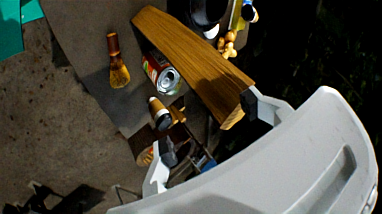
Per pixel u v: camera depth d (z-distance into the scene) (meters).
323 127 0.054
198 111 3.000
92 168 1.786
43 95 0.849
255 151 0.069
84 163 1.624
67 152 1.330
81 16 0.231
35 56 0.658
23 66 0.586
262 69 4.093
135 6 0.307
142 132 1.711
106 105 0.405
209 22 0.331
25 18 0.445
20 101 0.649
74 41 0.247
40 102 0.847
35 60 0.669
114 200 2.790
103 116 1.504
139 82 0.449
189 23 0.337
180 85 0.555
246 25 0.674
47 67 0.789
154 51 0.389
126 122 0.503
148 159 1.725
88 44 0.277
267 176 0.058
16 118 0.643
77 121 1.269
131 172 2.587
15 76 0.538
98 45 0.297
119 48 0.342
